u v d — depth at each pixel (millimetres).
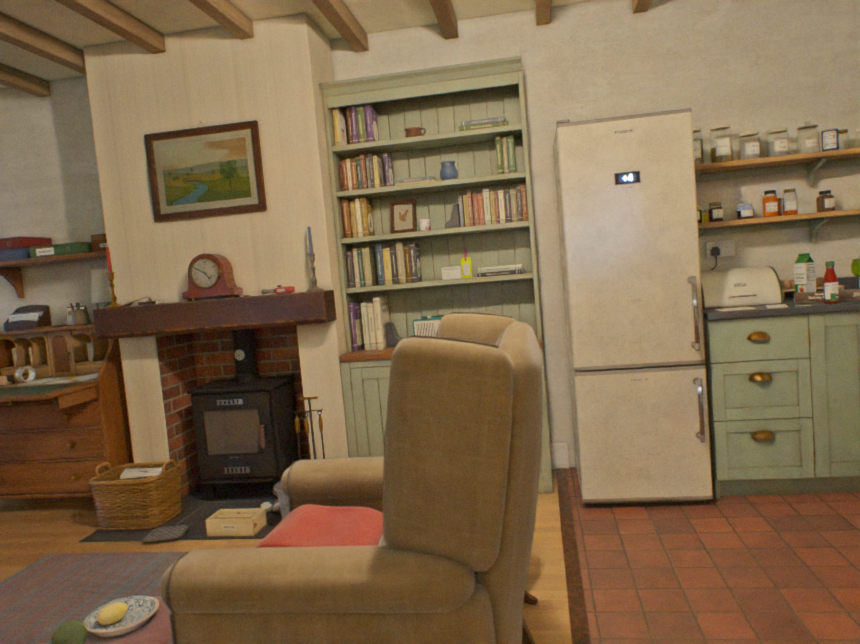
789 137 3472
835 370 2984
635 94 3572
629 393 3057
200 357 4067
